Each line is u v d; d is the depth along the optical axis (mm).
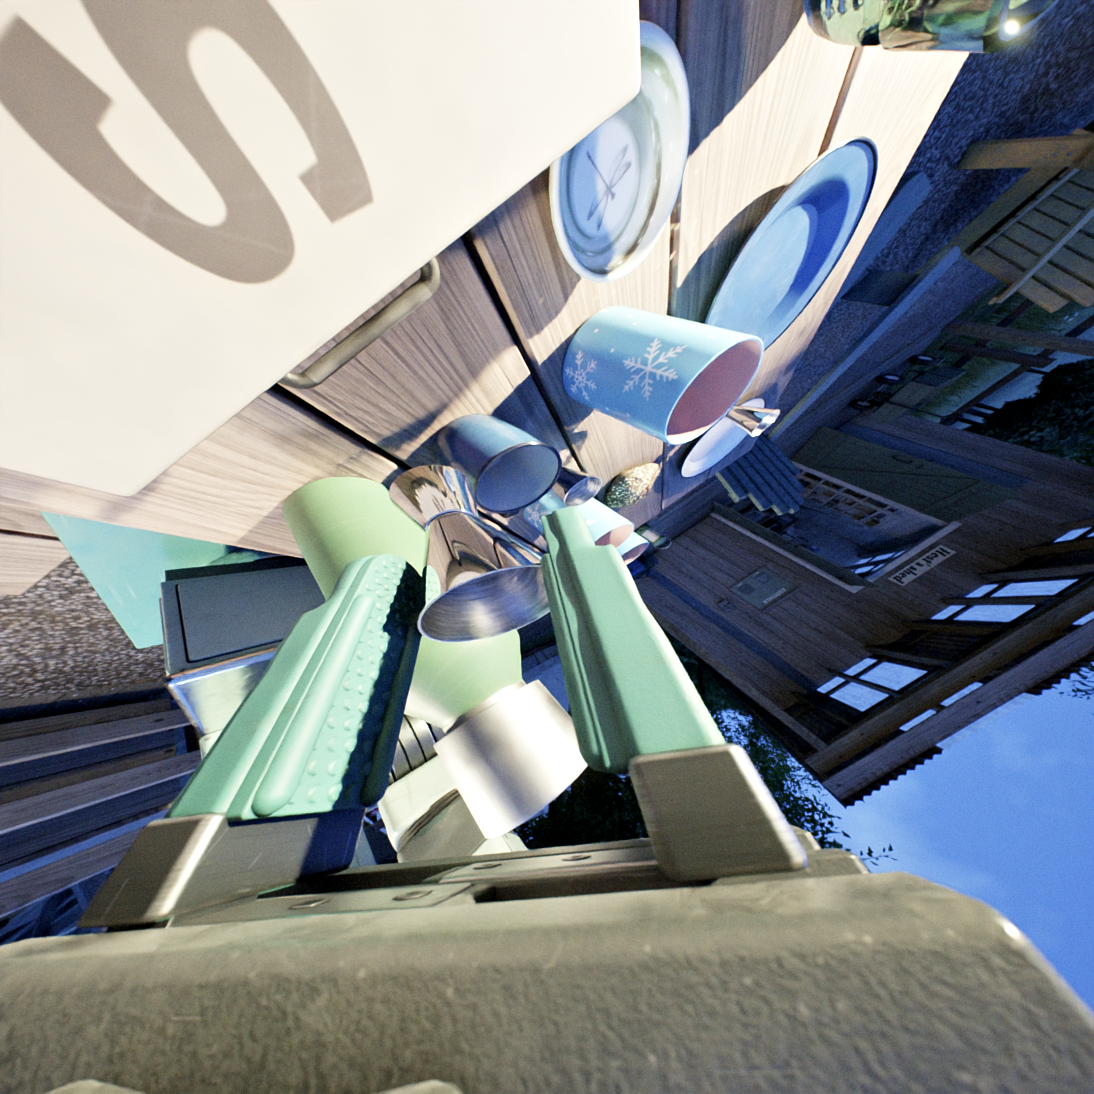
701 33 154
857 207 285
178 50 58
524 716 139
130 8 54
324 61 67
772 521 6092
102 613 921
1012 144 1225
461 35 73
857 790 2223
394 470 264
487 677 151
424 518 122
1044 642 2419
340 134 75
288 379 136
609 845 50
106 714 1171
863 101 224
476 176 92
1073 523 3344
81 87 57
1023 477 3703
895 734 2471
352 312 102
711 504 4265
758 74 180
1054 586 2873
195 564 417
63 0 51
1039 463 3701
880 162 276
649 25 129
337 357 139
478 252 180
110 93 58
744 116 193
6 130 56
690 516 4167
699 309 303
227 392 101
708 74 168
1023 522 3555
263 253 83
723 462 747
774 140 214
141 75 59
